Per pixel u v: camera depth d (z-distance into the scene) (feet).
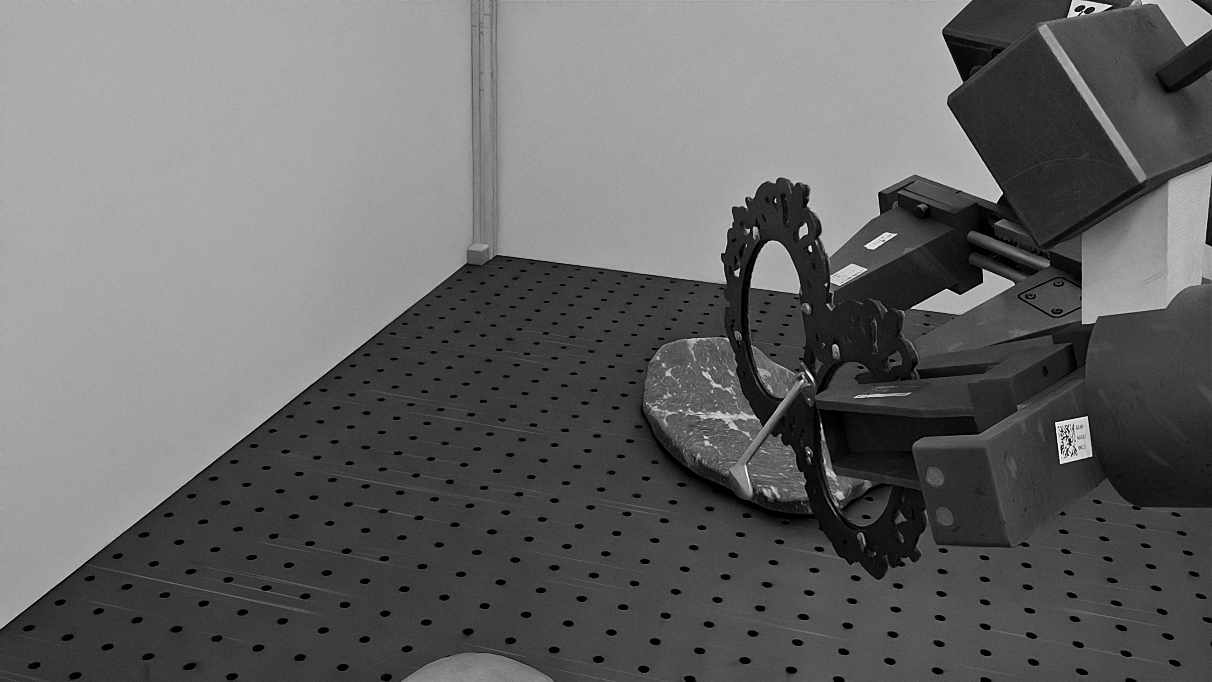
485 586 2.297
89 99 2.147
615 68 3.787
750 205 1.450
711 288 3.912
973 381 0.999
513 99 3.923
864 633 2.201
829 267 1.314
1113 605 2.314
